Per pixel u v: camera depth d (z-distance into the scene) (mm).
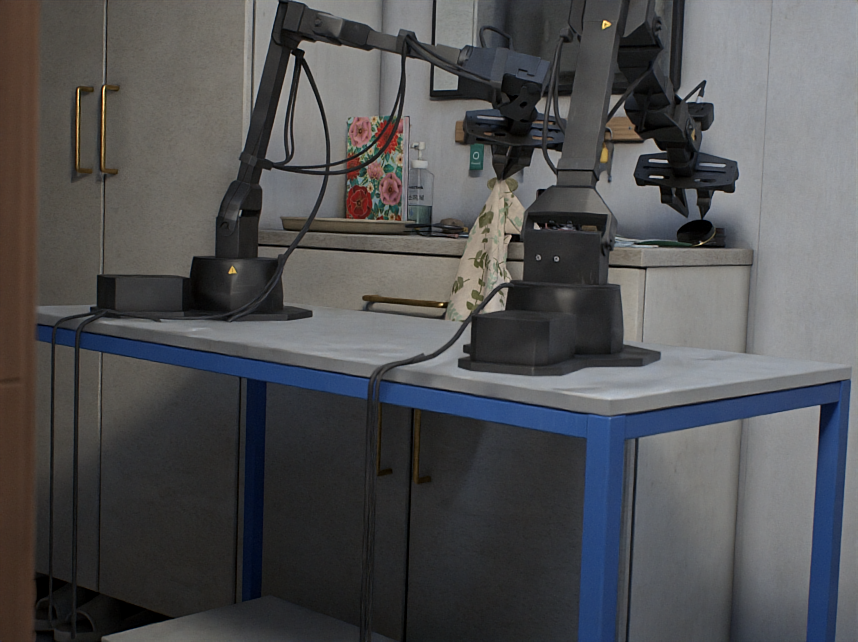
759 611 2047
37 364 2647
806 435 1986
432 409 1234
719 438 1989
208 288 1754
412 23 2444
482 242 1881
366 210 2344
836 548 1434
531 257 1406
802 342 1984
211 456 2320
